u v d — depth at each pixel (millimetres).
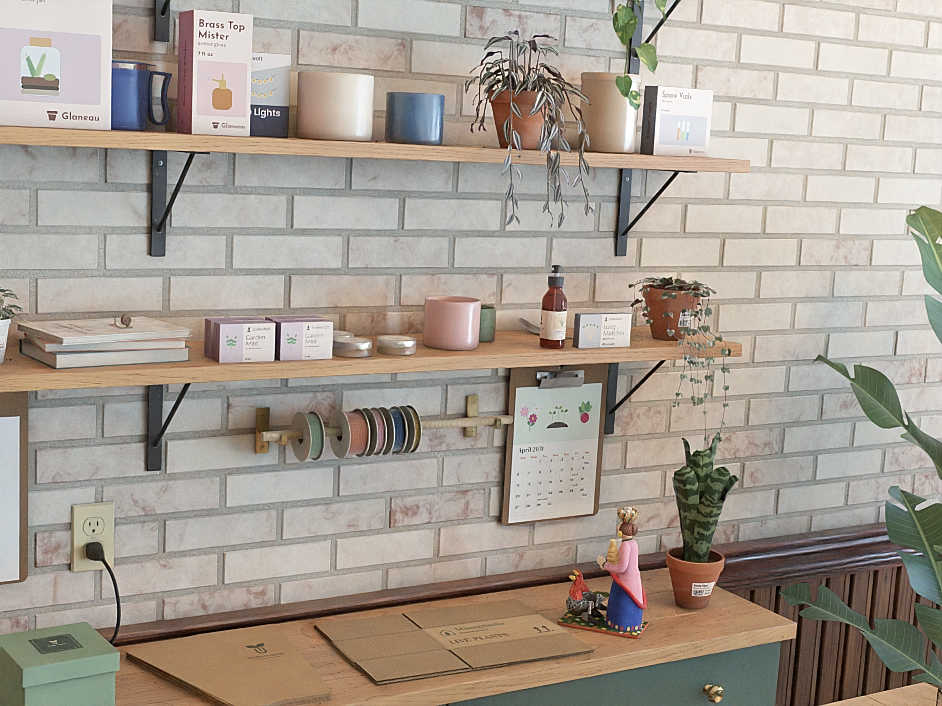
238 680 2153
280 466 2442
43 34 1926
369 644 2349
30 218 2156
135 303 2259
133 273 2252
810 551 3098
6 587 2228
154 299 2274
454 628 2445
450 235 2539
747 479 3009
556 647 2381
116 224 2222
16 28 1907
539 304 2663
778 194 2922
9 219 2137
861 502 3203
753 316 2941
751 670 2577
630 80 2338
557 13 2578
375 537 2560
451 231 2539
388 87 2425
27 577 2242
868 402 2594
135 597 2345
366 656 2295
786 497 3077
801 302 3009
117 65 2060
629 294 2764
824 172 2981
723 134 2824
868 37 2978
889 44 3016
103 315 2238
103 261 2224
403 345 2274
